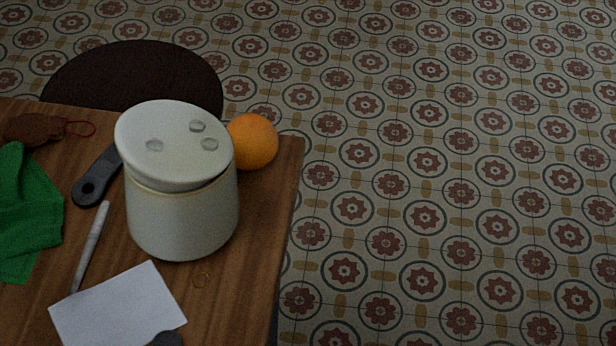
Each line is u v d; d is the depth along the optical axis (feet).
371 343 6.368
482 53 9.219
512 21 9.728
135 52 5.142
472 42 9.351
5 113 3.730
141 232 3.128
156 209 3.006
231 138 3.492
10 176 3.354
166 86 4.948
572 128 8.440
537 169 7.955
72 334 2.942
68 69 4.960
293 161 3.693
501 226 7.379
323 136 8.008
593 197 7.750
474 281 6.902
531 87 8.863
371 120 8.241
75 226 3.303
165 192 2.960
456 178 7.765
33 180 3.438
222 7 9.380
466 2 9.925
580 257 7.199
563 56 9.323
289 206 3.498
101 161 3.508
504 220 7.435
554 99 8.752
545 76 9.025
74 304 3.023
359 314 6.554
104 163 3.501
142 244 3.171
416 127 8.229
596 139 8.351
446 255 7.079
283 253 3.329
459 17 9.684
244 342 2.995
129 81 4.949
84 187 3.392
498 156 8.037
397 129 8.181
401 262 6.977
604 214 7.602
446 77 8.850
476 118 8.413
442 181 7.719
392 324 6.514
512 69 9.060
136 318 3.019
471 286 6.861
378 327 6.481
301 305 6.563
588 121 8.544
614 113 8.677
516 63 9.146
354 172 7.696
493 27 9.603
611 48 9.523
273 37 9.068
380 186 7.597
